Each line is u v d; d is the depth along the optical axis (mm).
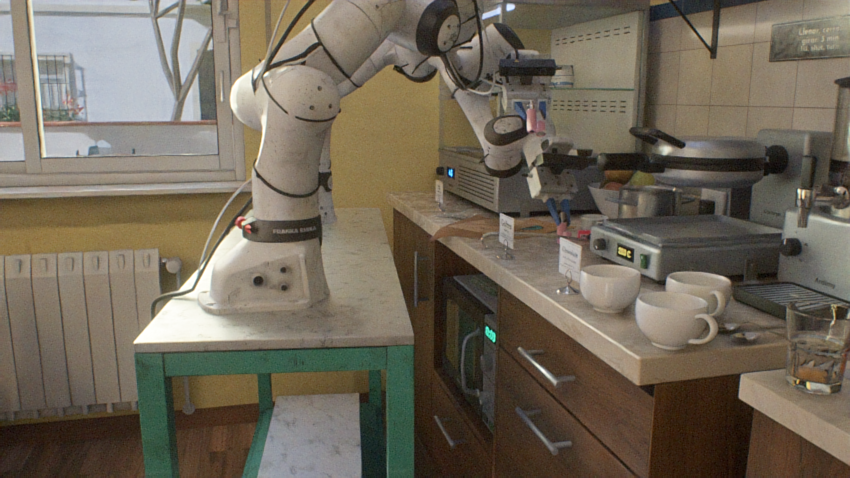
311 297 1155
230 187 2318
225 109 2426
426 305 2126
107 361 2341
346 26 1143
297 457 1746
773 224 1423
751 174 1273
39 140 2298
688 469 957
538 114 1700
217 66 2391
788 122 1551
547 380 1264
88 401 2351
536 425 1323
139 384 980
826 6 1428
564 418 1200
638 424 965
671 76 1976
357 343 1003
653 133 1271
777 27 1563
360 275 1347
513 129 1672
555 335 1222
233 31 2375
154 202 2393
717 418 952
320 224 1183
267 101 1069
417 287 2079
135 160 2385
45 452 2383
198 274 1205
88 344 2314
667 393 922
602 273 1149
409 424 1038
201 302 1130
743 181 1270
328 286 1267
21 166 2328
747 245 1273
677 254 1234
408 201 2277
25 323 2250
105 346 2329
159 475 1011
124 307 2320
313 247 1168
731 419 959
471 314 1752
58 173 2340
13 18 2204
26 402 2300
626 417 996
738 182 1269
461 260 2031
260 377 2225
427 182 2625
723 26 1747
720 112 1777
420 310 2206
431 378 2107
